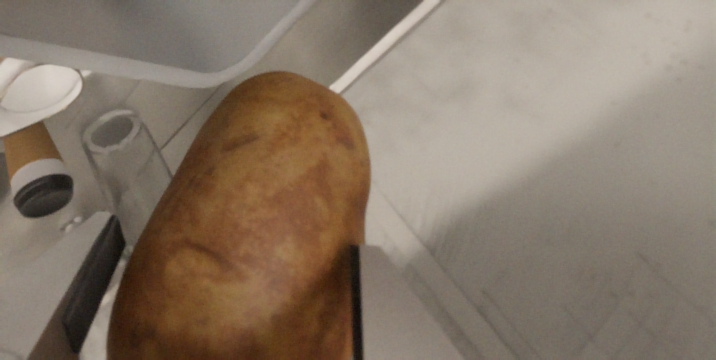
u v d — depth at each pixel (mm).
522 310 444
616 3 435
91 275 124
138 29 438
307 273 109
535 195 451
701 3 397
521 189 459
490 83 492
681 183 388
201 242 113
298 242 110
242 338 105
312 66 614
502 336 450
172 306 111
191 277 111
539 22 472
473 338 463
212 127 132
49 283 120
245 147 121
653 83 409
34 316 112
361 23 578
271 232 110
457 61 517
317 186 115
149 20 459
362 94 583
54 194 525
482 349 457
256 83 139
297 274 108
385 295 99
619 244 407
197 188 121
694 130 388
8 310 115
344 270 114
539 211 447
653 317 386
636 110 413
